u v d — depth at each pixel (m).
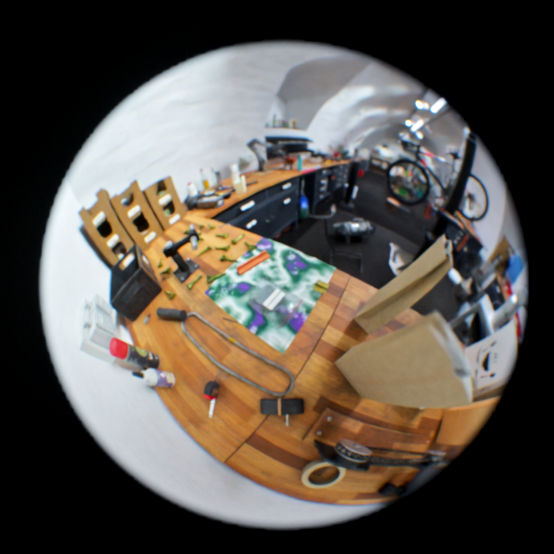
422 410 0.180
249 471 0.140
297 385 0.287
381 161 6.080
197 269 0.505
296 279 0.460
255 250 0.545
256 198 1.092
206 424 0.216
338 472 0.122
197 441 0.179
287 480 0.124
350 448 0.113
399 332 0.133
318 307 0.403
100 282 0.315
